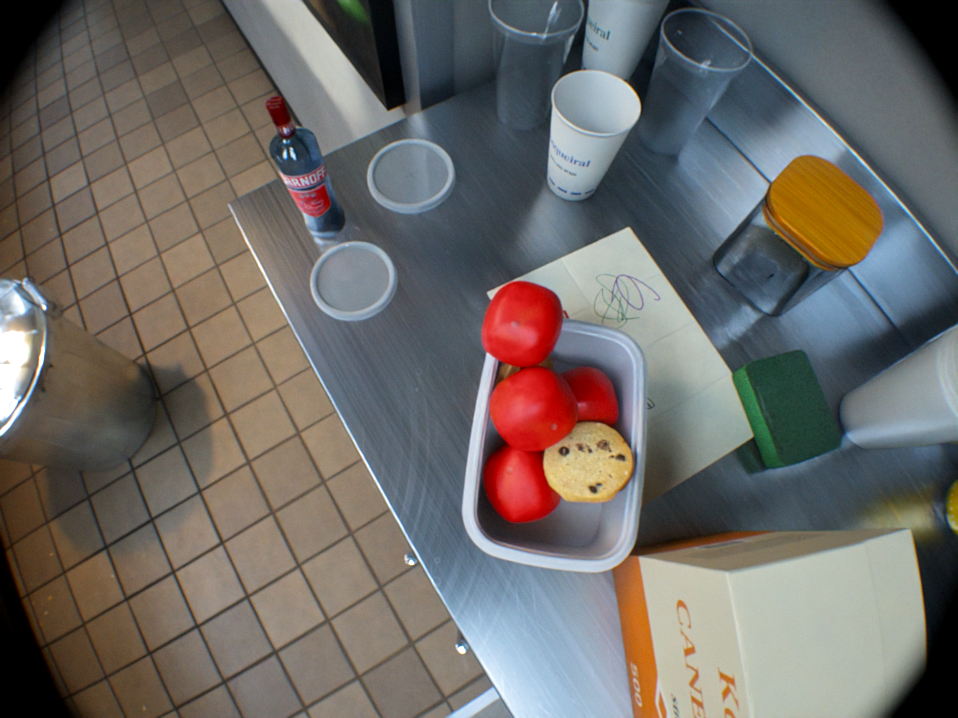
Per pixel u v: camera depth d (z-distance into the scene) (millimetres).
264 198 491
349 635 1153
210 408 1333
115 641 1117
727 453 413
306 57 964
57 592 1146
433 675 1128
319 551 1218
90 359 1051
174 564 1192
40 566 1166
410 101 569
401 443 411
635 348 369
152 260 1487
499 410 328
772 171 503
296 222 481
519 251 475
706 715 225
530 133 526
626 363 385
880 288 454
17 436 872
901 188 397
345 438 1316
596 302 458
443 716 1096
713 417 423
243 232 477
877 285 456
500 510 350
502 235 481
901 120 363
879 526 393
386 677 1123
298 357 1390
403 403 422
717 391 431
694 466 408
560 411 323
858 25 348
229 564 1199
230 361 1381
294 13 852
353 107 837
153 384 1345
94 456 1141
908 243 404
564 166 448
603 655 359
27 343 868
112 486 1251
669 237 485
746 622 197
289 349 1397
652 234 486
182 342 1397
